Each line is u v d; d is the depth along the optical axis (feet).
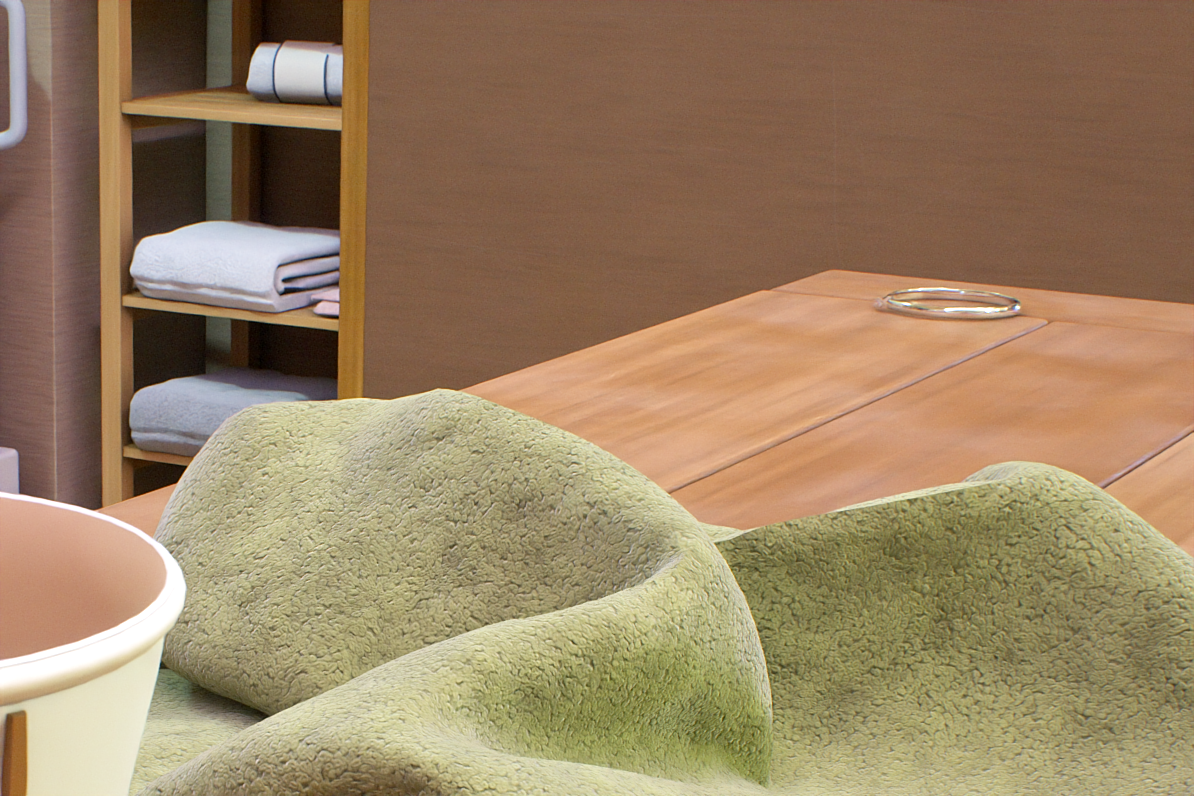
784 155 6.110
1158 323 2.843
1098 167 5.874
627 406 2.398
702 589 1.338
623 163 6.246
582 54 6.221
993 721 1.424
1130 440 2.313
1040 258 5.963
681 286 6.265
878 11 5.963
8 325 11.738
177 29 12.058
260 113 10.990
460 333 6.484
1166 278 5.878
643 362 2.589
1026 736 1.415
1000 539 1.417
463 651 1.273
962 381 2.538
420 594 1.408
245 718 1.443
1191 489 2.144
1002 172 5.949
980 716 1.427
